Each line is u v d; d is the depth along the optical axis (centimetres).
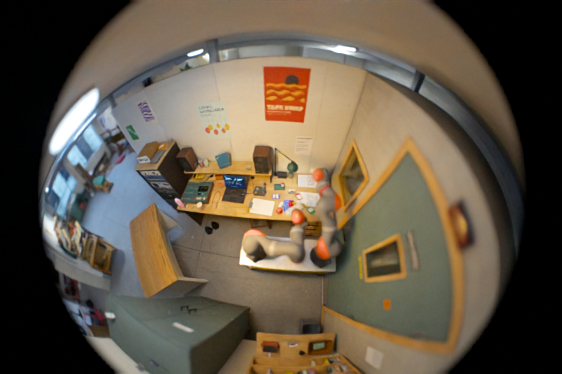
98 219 218.4
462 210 25.5
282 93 120.0
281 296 187.3
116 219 230.9
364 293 88.0
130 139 152.4
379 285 73.5
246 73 102.8
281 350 92.1
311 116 139.2
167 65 204.0
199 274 197.3
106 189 258.0
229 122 149.0
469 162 26.3
